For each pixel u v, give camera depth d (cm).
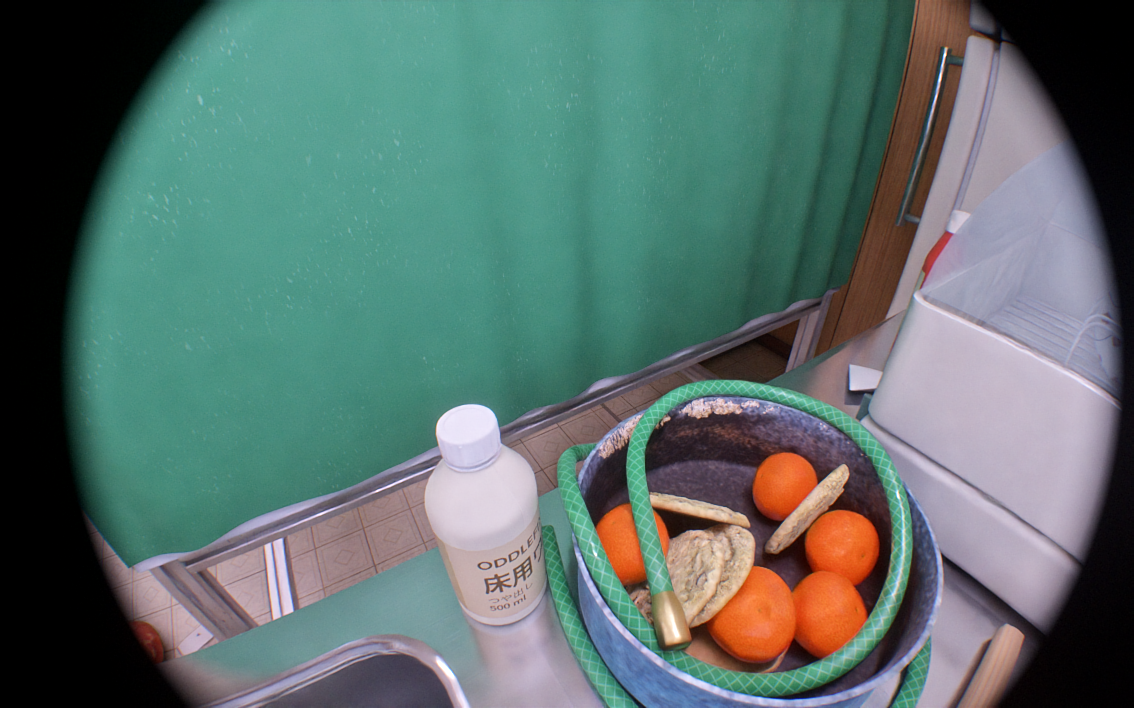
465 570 29.5
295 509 59.0
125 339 38.4
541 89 49.3
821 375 60.6
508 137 50.7
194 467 47.9
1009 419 29.3
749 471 46.2
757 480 41.0
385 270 50.6
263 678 29.6
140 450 42.5
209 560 55.8
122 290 36.6
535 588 33.8
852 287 174.4
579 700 29.8
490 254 55.8
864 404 47.5
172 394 43.5
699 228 74.9
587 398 84.2
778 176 80.0
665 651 26.2
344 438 56.7
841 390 57.9
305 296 46.4
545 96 49.9
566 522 42.0
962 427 32.5
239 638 31.8
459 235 52.4
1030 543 29.6
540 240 58.8
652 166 62.6
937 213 82.5
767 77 66.4
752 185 76.1
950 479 34.6
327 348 50.4
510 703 29.5
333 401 53.6
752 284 90.8
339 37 37.3
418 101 43.2
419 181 47.2
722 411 42.9
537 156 53.1
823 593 30.1
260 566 124.3
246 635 32.1
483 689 30.2
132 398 40.5
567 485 32.4
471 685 30.5
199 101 33.0
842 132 83.7
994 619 32.3
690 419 43.2
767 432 43.0
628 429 40.1
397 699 37.1
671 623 26.1
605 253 67.2
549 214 57.5
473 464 26.4
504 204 54.4
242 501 53.5
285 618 33.6
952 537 35.4
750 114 68.2
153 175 33.8
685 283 79.6
